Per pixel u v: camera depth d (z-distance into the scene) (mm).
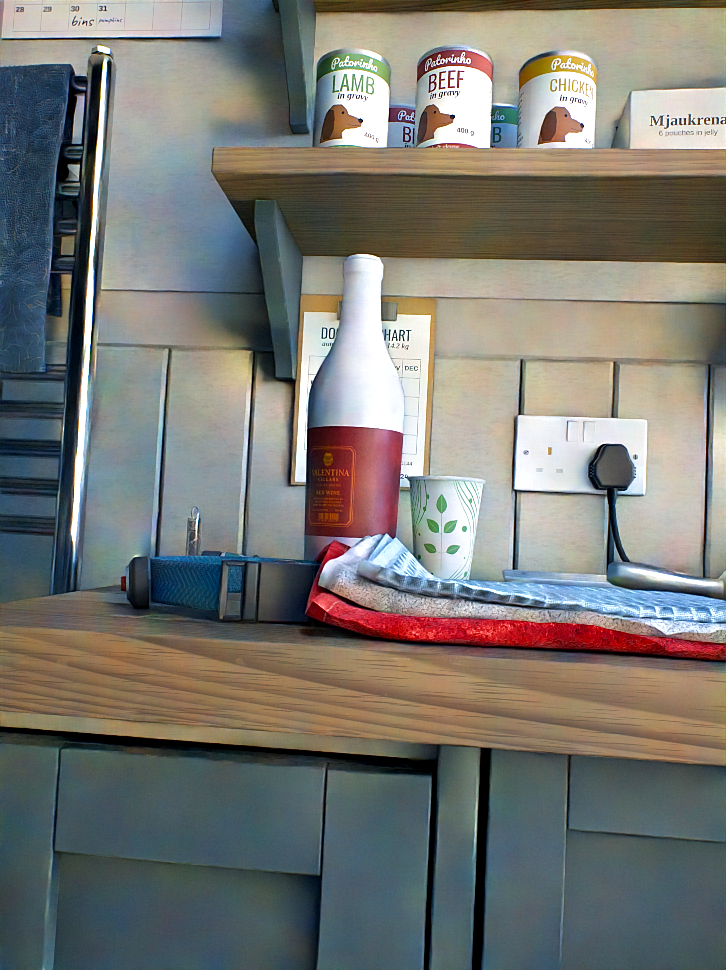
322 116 790
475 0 957
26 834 400
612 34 961
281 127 993
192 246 994
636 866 382
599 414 936
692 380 928
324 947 383
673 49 953
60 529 882
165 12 1009
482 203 796
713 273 933
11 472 999
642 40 958
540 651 390
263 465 969
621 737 356
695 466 922
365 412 655
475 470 945
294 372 955
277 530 963
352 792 386
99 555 982
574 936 383
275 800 389
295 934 395
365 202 808
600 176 725
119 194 1008
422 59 788
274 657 373
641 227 836
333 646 372
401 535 949
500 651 383
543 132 768
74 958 405
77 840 397
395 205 812
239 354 980
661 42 955
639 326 937
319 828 387
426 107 777
